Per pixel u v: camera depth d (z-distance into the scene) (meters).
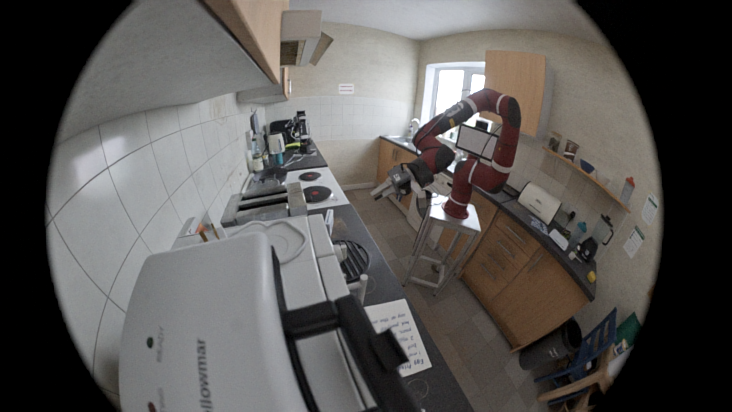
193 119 0.364
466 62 1.220
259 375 0.055
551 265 0.589
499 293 0.998
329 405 0.091
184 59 0.071
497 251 1.036
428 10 0.784
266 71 0.252
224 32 0.063
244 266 0.114
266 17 0.115
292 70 1.568
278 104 1.778
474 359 0.818
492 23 0.574
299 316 0.108
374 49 1.649
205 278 0.098
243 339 0.070
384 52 1.702
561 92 0.441
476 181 0.748
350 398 0.098
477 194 1.160
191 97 0.251
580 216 0.567
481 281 1.191
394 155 2.239
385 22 1.228
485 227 1.123
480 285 1.200
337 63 1.674
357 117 2.218
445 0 0.539
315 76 1.708
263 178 0.765
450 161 0.533
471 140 0.779
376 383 0.072
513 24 0.409
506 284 0.941
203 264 0.107
